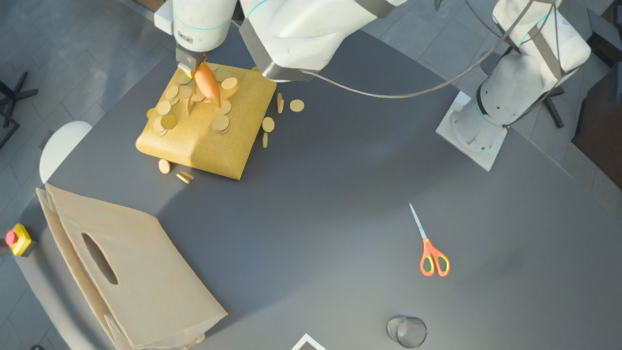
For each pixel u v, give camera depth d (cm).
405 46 193.3
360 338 63.4
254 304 66.1
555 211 73.3
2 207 151.5
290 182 76.6
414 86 87.4
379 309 65.7
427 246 70.0
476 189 75.8
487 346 61.3
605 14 193.0
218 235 71.8
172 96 68.9
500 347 61.0
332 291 67.3
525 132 170.8
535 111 177.1
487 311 64.5
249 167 78.0
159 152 72.1
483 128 71.5
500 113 64.0
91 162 78.7
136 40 198.5
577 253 68.6
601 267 66.6
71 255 35.6
